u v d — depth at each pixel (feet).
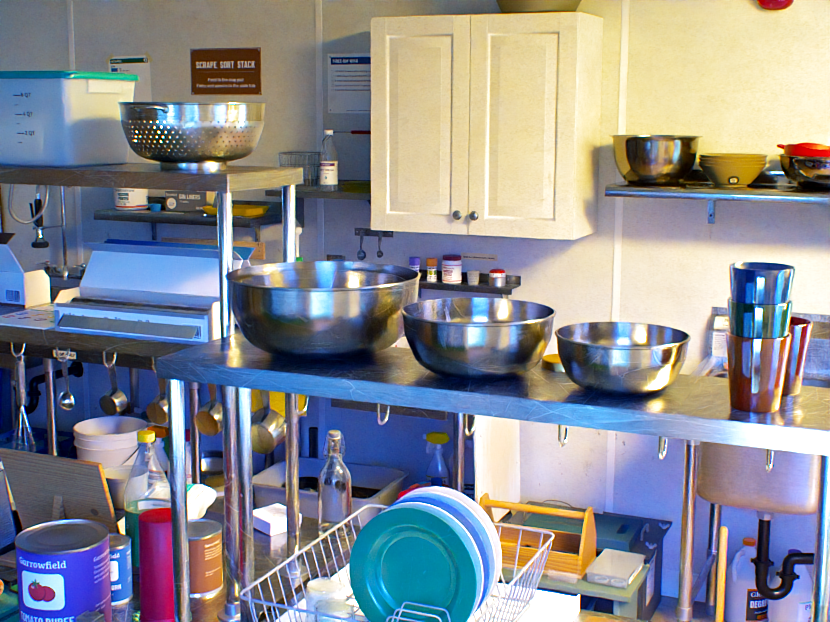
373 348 5.713
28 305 8.024
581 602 12.960
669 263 13.779
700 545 14.135
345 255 15.511
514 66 13.103
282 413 13.608
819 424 4.634
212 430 7.835
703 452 11.802
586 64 13.150
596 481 14.553
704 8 13.189
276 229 15.880
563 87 12.908
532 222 13.286
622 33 13.587
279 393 13.579
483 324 5.129
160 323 6.867
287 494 7.561
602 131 13.868
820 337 13.065
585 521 12.472
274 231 15.898
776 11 12.885
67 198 17.246
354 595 6.507
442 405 5.195
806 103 12.901
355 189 14.631
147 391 17.177
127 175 6.782
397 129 13.796
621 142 12.904
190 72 16.063
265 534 8.347
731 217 13.411
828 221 12.991
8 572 7.652
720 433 4.709
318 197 14.728
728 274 13.520
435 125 13.593
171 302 7.107
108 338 7.015
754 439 4.658
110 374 8.191
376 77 13.801
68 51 16.844
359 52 14.991
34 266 17.693
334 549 8.070
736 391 5.166
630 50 13.594
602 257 14.096
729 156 12.514
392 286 5.607
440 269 14.984
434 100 13.551
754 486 11.626
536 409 5.016
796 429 4.585
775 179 13.148
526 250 14.475
